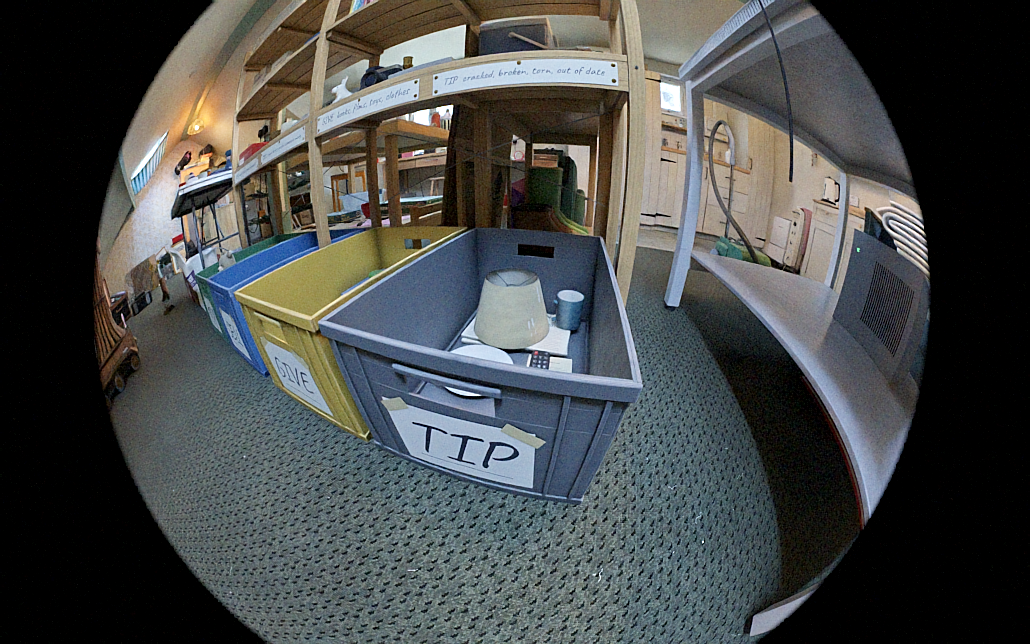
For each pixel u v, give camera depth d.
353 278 0.798
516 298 0.640
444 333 0.661
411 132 0.974
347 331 0.272
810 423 0.312
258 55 0.406
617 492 0.339
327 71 0.619
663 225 2.459
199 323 0.686
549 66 0.359
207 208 1.519
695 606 0.104
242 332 0.447
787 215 1.640
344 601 0.127
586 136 1.353
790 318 0.369
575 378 0.216
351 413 0.381
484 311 0.679
